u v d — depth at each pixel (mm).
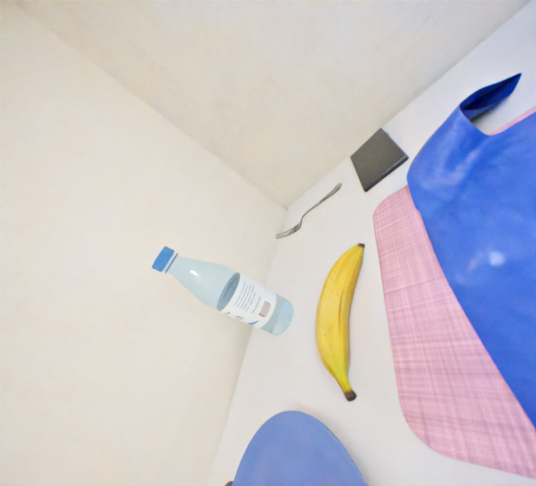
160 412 311
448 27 297
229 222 507
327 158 490
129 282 345
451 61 322
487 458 117
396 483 142
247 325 441
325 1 304
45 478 234
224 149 535
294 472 197
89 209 348
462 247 171
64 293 295
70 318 290
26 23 393
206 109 466
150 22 369
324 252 351
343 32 324
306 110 421
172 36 377
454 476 124
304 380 249
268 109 436
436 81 338
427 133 293
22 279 276
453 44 308
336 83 376
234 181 565
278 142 487
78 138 376
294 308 340
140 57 415
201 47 380
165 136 486
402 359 175
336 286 240
